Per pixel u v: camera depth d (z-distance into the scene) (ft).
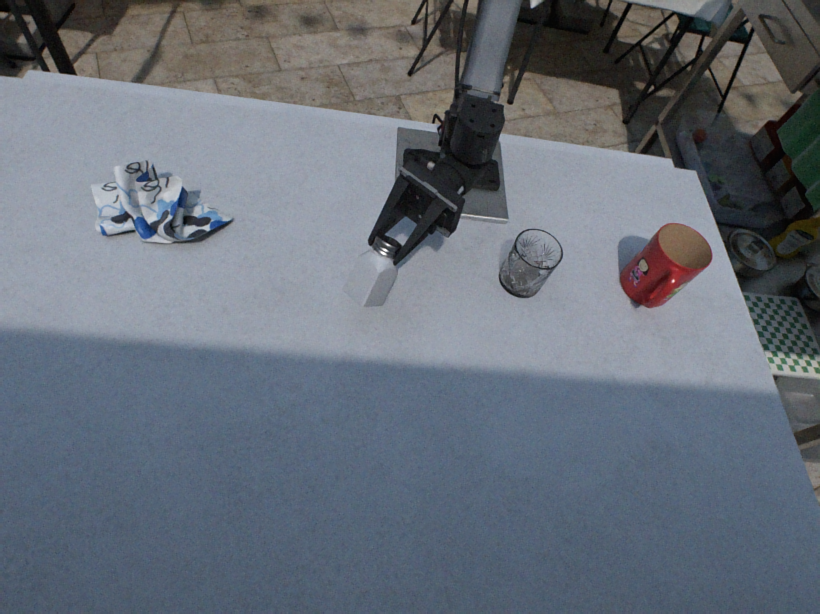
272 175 2.955
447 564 2.043
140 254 2.551
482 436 2.343
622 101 8.348
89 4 7.524
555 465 2.325
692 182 3.526
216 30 7.652
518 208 3.127
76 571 1.832
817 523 2.375
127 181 2.539
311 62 7.601
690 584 2.145
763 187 6.506
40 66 6.293
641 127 8.061
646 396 2.586
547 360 2.605
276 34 7.825
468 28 8.750
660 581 2.133
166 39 7.368
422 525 2.104
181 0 7.911
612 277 2.960
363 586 1.956
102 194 2.618
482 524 2.143
